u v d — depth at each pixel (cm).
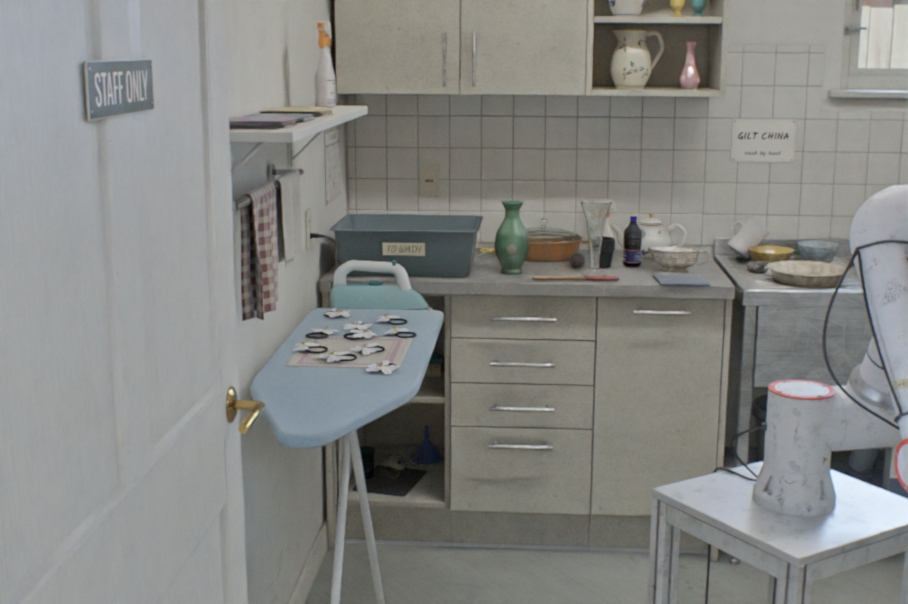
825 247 382.9
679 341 361.5
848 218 407.4
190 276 181.3
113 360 149.9
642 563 375.2
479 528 386.3
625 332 362.1
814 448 205.8
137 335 156.3
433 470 409.9
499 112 408.3
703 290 353.6
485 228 417.3
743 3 395.2
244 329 274.9
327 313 324.3
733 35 397.7
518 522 384.9
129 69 150.1
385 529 388.8
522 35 370.6
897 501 213.2
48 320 128.2
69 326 134.1
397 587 358.2
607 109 405.4
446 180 414.7
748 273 382.1
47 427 128.4
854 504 211.8
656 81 398.9
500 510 377.5
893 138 400.5
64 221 132.1
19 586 123.3
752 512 208.3
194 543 184.4
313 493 365.7
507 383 369.0
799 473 206.7
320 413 239.8
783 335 355.4
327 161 377.5
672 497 215.3
